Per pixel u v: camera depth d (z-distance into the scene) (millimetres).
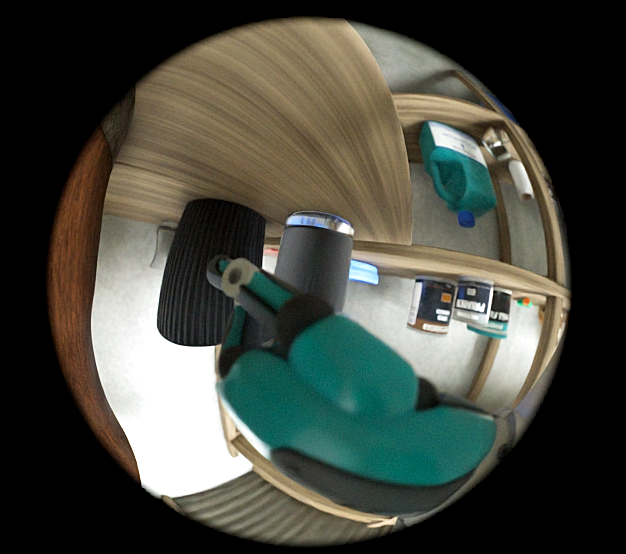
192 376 375
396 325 459
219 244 134
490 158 176
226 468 431
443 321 261
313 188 101
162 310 122
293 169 81
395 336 457
